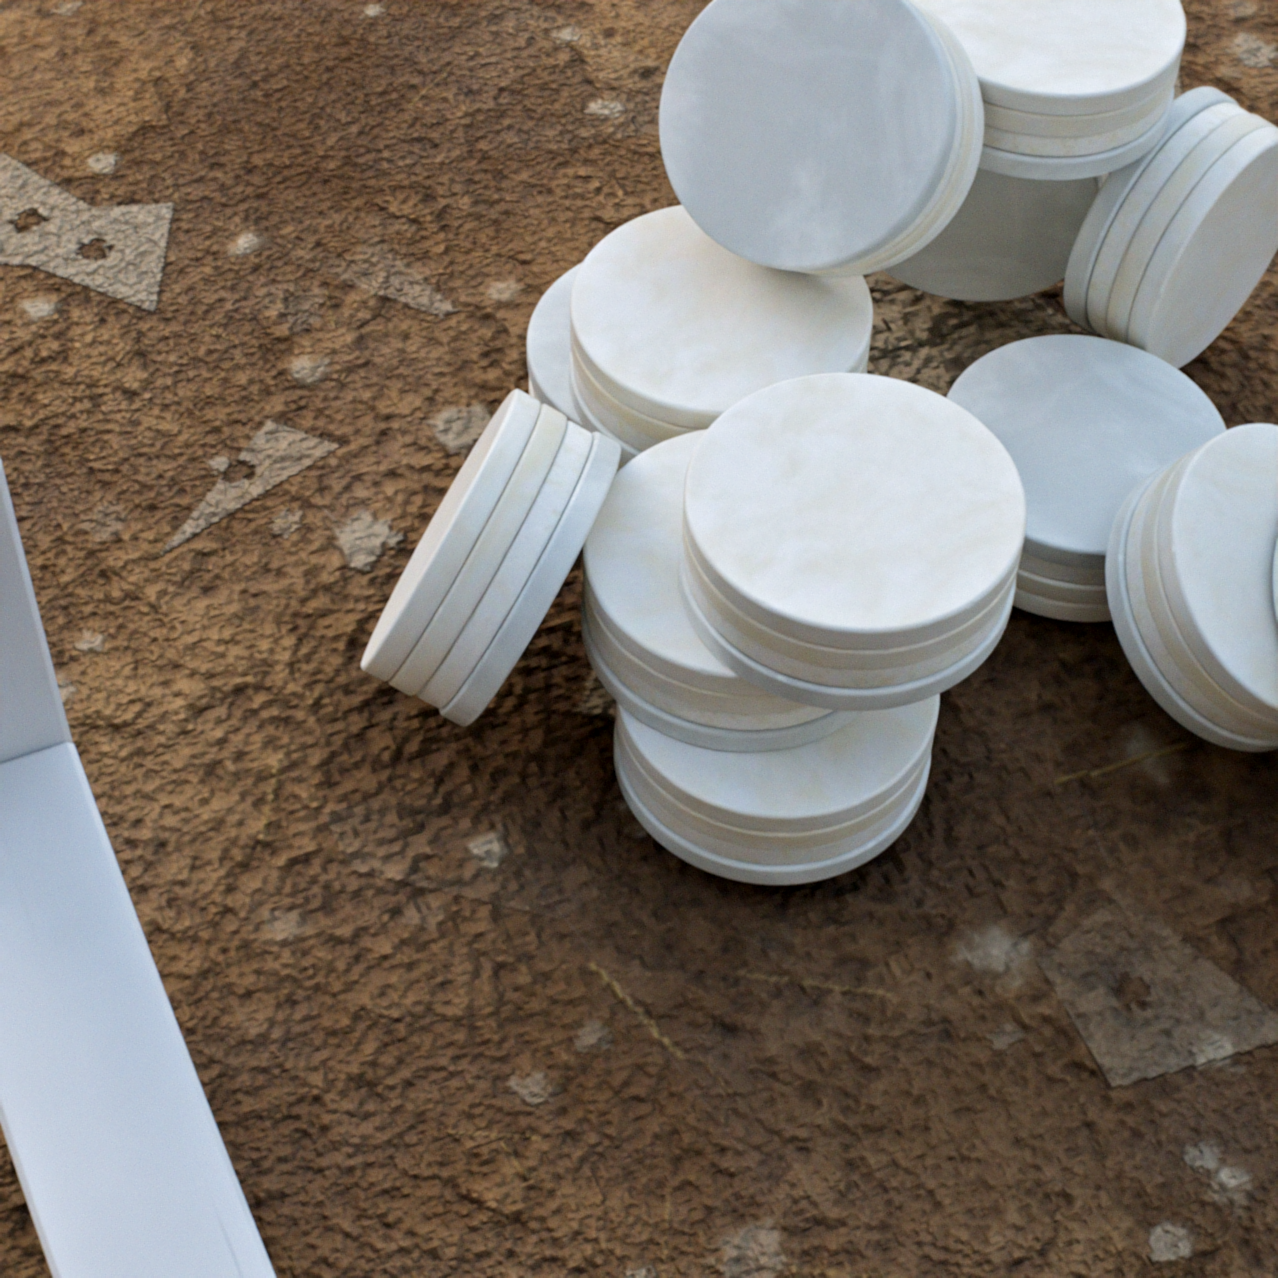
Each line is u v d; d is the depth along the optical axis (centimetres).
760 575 73.9
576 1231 74.9
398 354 96.5
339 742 85.5
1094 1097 78.0
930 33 80.7
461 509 76.7
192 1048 78.3
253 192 102.0
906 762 79.4
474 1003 79.6
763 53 83.1
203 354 96.4
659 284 86.6
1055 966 80.9
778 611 73.2
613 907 81.9
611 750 85.6
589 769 85.1
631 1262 74.4
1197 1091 78.2
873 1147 76.9
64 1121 50.9
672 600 78.2
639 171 103.2
